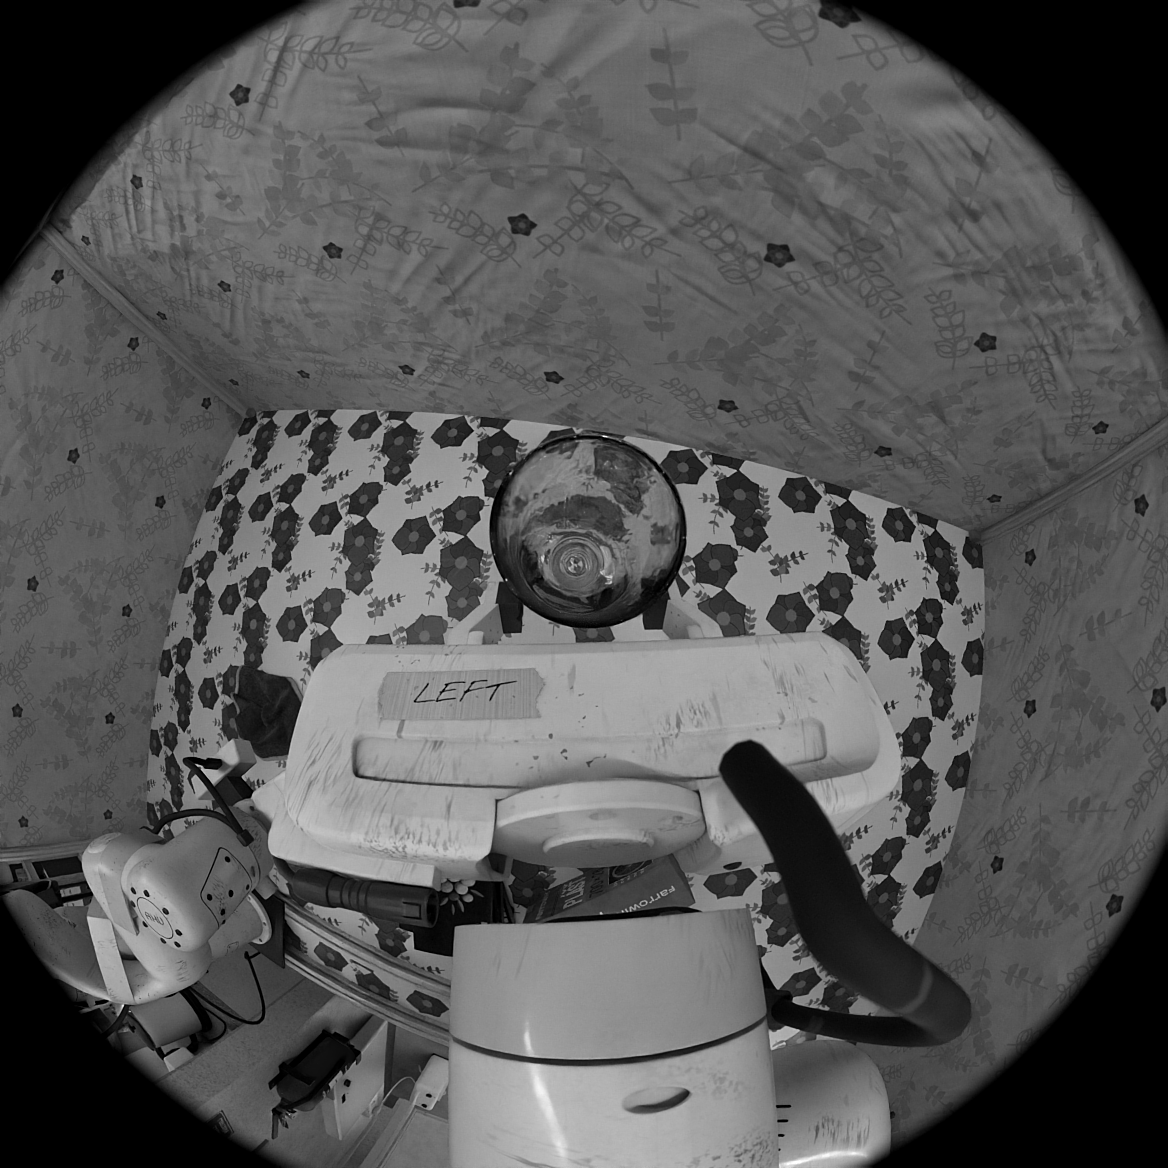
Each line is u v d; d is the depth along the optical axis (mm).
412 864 94
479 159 231
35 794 267
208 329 465
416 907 84
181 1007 353
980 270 173
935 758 475
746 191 219
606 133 196
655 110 168
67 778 361
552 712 120
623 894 407
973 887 336
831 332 330
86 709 438
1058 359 185
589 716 119
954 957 289
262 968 649
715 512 600
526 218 295
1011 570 454
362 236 320
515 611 174
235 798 284
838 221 211
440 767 107
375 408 704
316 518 668
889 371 341
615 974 52
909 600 537
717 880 479
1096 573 263
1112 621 226
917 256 202
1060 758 272
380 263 362
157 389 506
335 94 142
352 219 295
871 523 572
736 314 356
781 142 164
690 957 55
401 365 563
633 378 505
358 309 442
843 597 552
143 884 129
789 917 449
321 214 282
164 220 218
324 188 248
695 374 465
